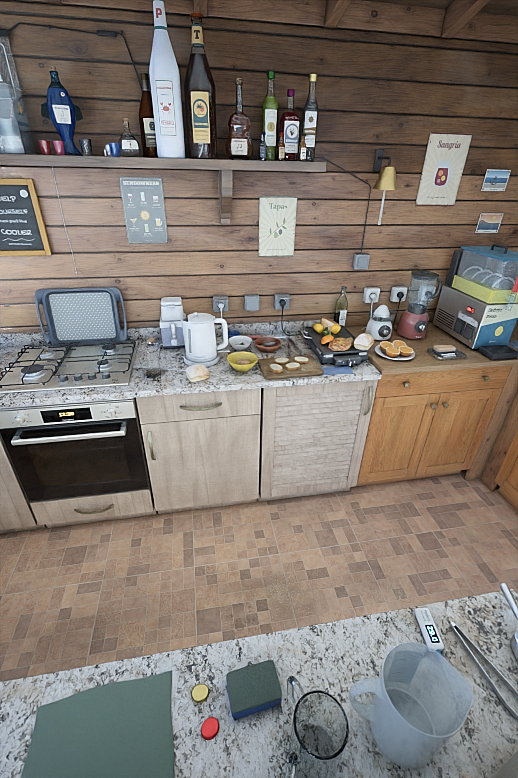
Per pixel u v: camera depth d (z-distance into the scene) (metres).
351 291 2.288
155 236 1.938
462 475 2.562
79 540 2.062
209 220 1.948
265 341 2.160
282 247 2.079
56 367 1.829
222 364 1.940
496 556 2.029
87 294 2.018
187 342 1.879
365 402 1.988
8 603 1.762
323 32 1.648
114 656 1.582
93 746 0.644
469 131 1.952
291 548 2.046
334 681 0.734
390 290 2.332
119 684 0.721
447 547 2.071
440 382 2.046
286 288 2.206
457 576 1.925
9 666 1.543
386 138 1.901
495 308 1.976
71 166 1.575
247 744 0.651
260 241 2.042
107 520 2.178
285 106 1.759
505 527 2.196
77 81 1.586
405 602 1.804
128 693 0.709
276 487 2.198
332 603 1.793
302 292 2.236
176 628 1.682
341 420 2.025
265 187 1.916
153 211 1.878
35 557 1.969
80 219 1.844
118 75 1.599
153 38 1.465
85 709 0.688
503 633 0.816
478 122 1.938
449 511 2.290
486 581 1.905
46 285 1.968
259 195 1.930
